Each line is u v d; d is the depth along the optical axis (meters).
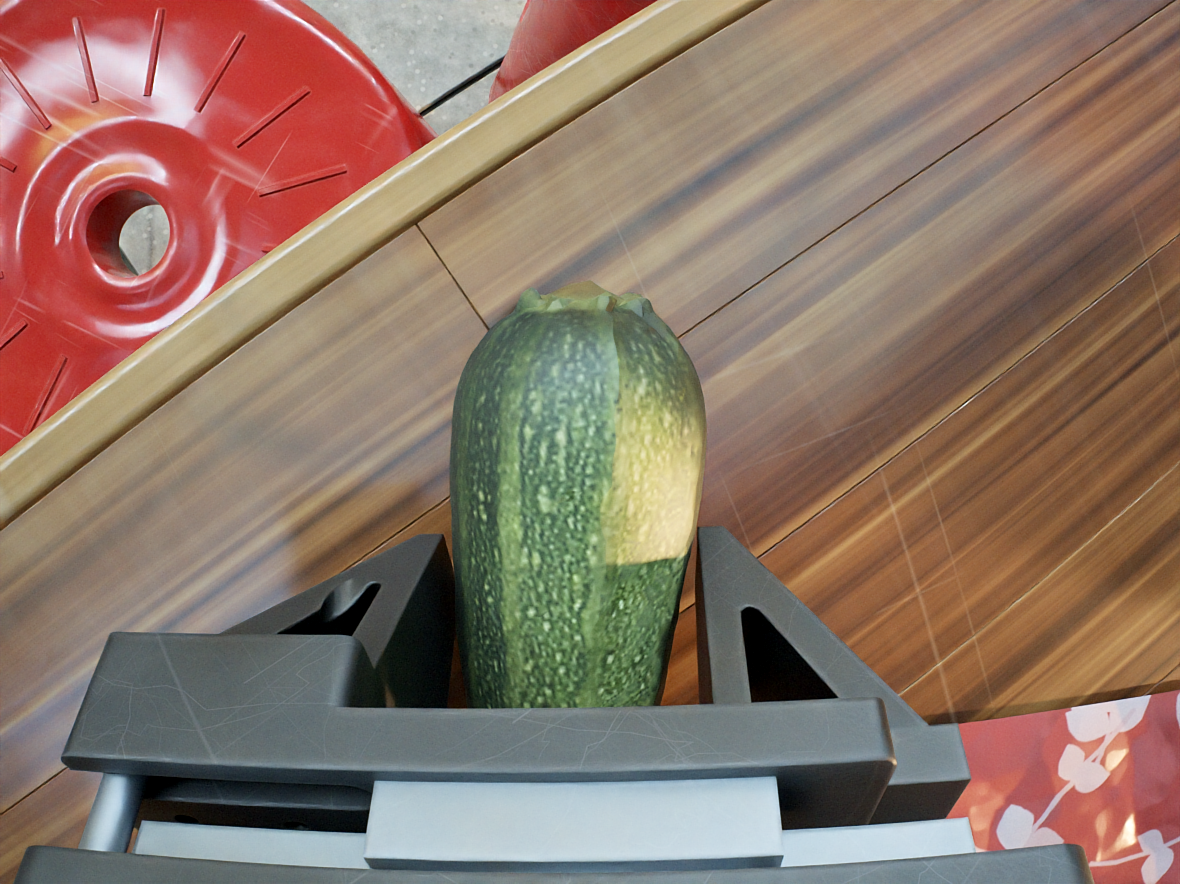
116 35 0.389
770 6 0.152
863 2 0.154
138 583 0.148
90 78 0.388
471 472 0.125
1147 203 0.167
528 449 0.118
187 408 0.146
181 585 0.149
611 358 0.118
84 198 0.393
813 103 0.155
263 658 0.094
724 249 0.156
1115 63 0.163
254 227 0.409
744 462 0.161
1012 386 0.167
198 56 0.396
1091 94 0.163
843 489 0.164
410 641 0.117
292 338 0.147
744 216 0.156
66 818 0.151
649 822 0.081
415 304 0.150
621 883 0.075
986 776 0.174
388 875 0.076
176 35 0.393
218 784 0.093
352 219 0.147
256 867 0.077
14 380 0.400
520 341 0.122
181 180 0.402
